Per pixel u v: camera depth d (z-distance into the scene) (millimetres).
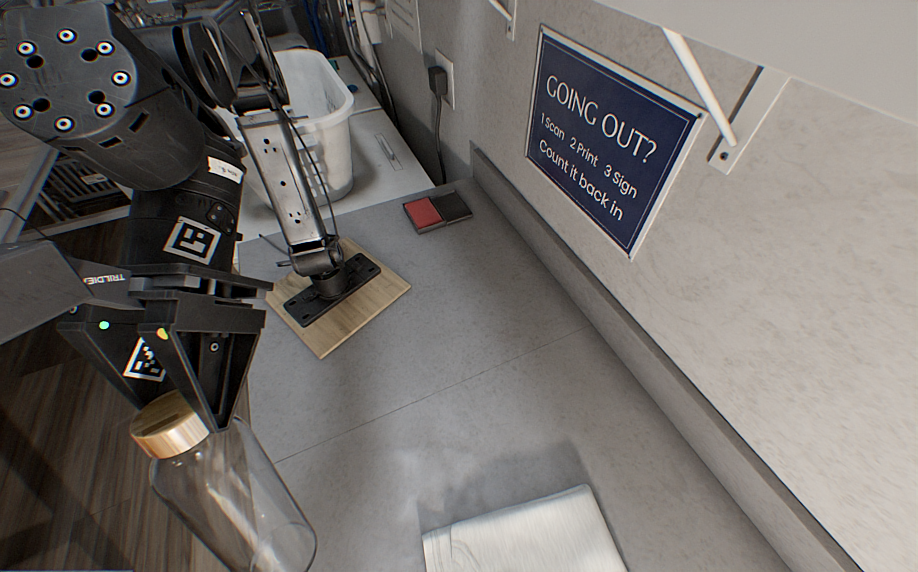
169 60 251
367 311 684
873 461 333
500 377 603
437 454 529
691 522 470
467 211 871
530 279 736
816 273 324
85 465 1377
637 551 452
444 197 908
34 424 1481
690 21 109
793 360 369
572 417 558
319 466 522
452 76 906
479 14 699
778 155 320
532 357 625
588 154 541
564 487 498
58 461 1388
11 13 168
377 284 726
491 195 892
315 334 654
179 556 1192
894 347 291
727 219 383
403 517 480
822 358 343
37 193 1325
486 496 494
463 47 807
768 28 92
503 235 820
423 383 599
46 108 169
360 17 1349
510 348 637
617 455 523
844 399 337
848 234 294
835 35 81
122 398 1543
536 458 523
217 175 250
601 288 616
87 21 173
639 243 507
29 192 1292
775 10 89
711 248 411
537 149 663
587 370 607
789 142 310
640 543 457
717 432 470
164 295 204
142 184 209
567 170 602
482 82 780
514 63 646
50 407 1525
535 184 720
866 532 359
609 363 614
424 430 551
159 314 208
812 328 342
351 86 1490
